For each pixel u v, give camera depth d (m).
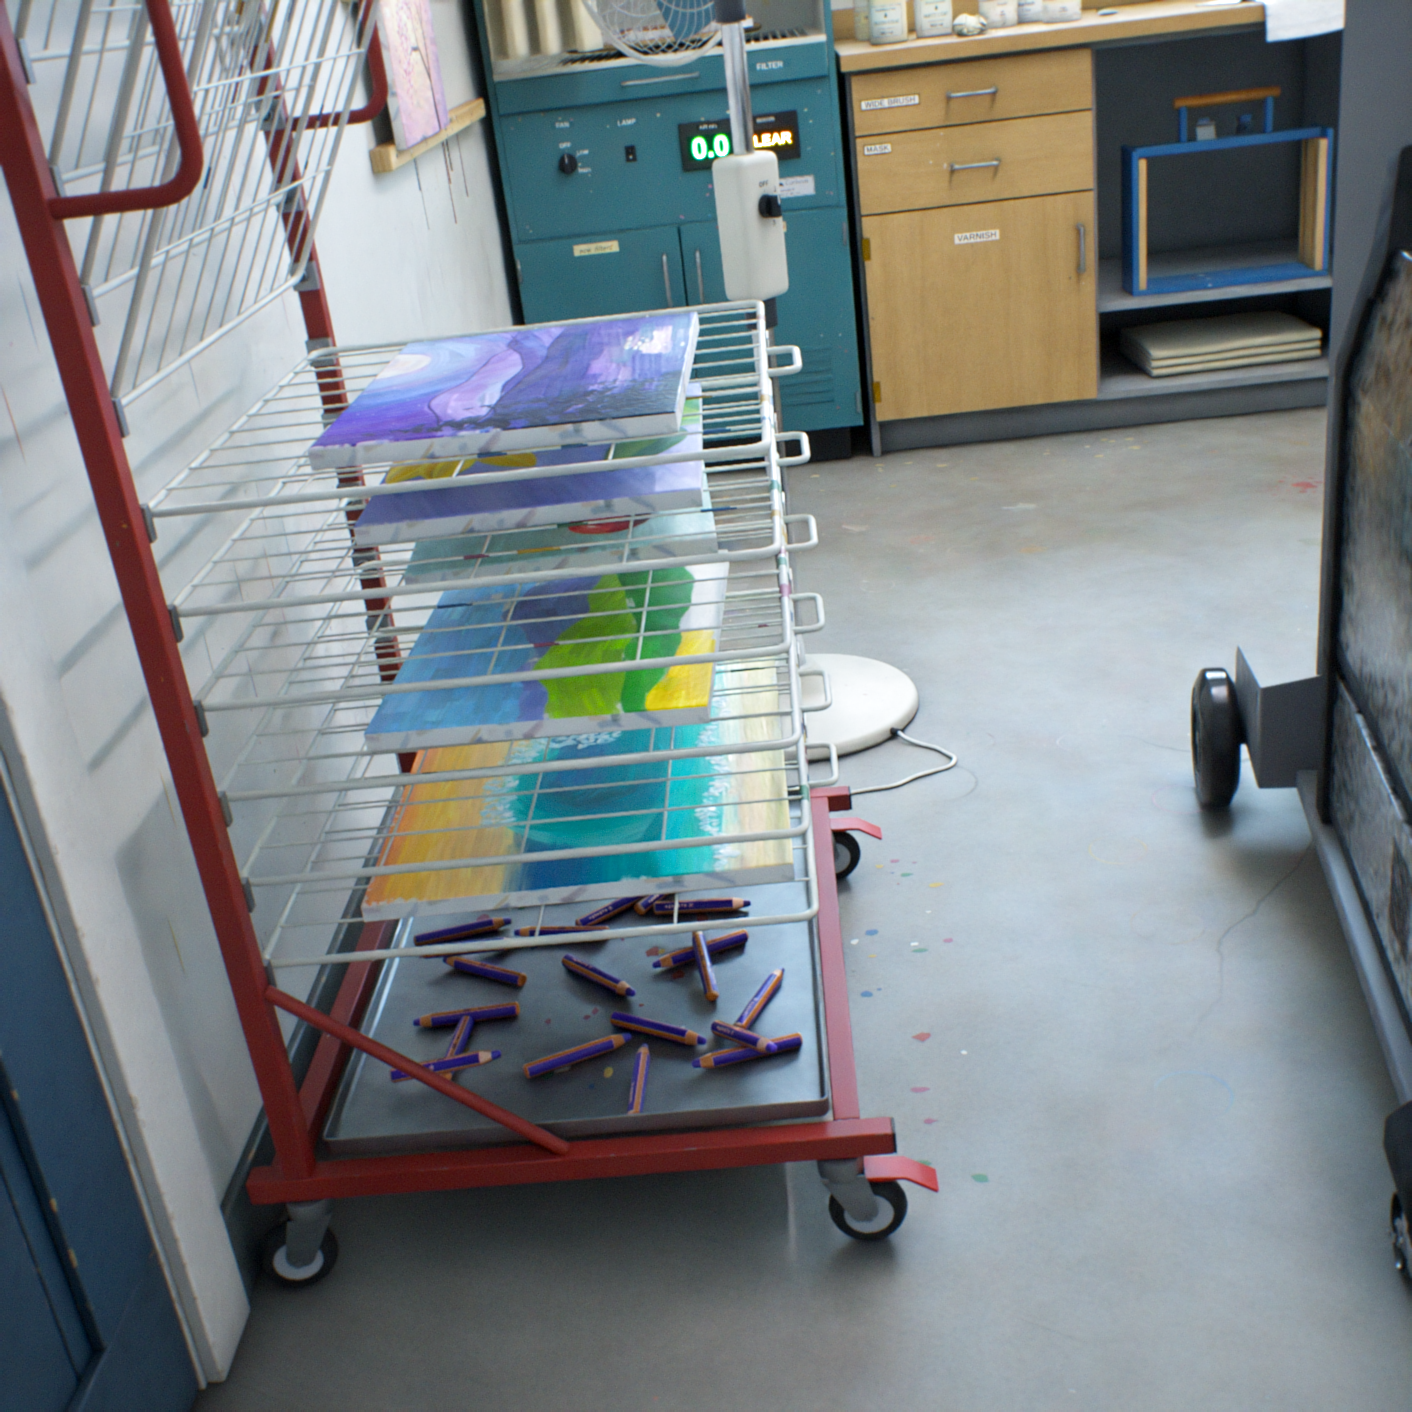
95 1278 1.276
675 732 1.763
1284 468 3.456
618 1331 1.468
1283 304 4.265
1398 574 1.456
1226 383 3.788
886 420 3.821
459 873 1.534
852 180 3.635
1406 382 1.445
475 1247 1.588
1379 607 1.542
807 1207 1.585
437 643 1.613
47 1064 1.233
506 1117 1.485
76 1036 1.284
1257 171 4.129
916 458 3.830
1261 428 3.734
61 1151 1.242
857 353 3.746
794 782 2.402
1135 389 3.798
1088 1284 1.455
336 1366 1.469
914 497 3.564
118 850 1.392
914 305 3.708
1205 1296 1.427
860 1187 1.495
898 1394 1.369
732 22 2.212
